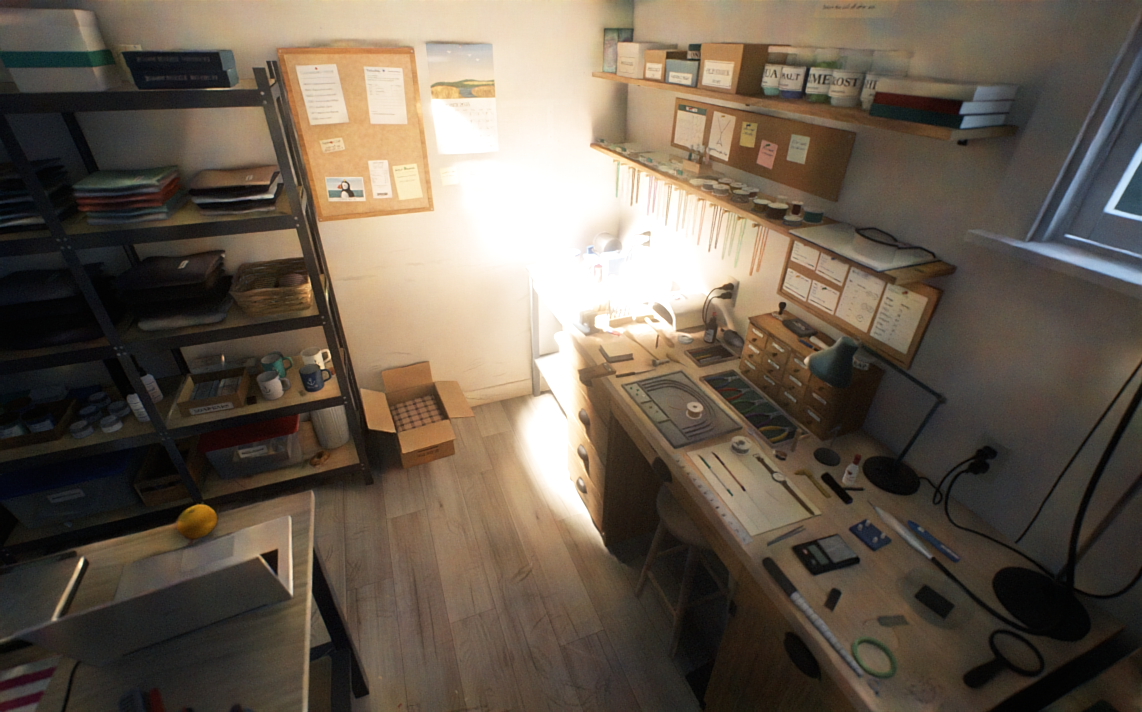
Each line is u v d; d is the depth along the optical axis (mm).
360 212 2311
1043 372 1100
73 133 1806
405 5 2007
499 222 2582
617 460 1986
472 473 2608
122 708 873
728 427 1547
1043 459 1129
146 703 902
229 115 1976
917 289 1315
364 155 2204
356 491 2497
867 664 972
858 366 1417
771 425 1557
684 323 2059
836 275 1538
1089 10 918
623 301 2364
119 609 836
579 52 2324
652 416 1588
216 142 2003
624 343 1915
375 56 2044
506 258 2693
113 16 1731
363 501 2445
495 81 2257
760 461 1425
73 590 1059
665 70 1887
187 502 2237
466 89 2227
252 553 1143
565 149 2521
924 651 994
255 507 1274
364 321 2580
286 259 2210
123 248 2062
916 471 1407
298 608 1053
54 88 1483
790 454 1458
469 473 2608
